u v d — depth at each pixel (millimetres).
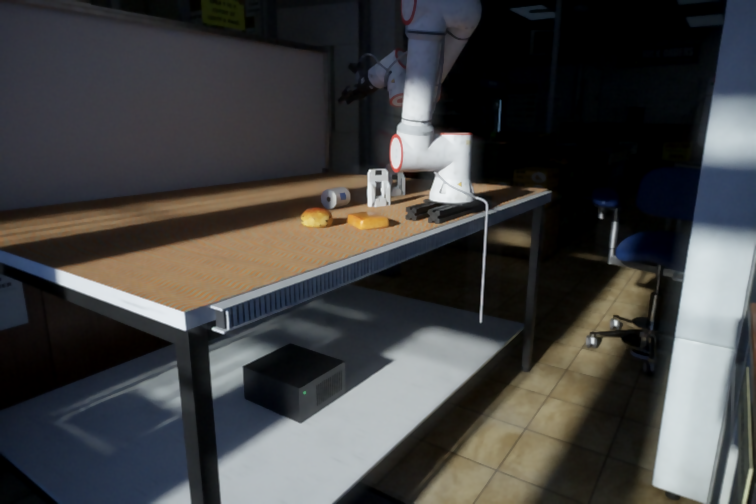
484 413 2164
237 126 2452
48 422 1678
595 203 2543
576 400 2268
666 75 11242
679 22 9892
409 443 1960
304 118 2817
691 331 1509
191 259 1125
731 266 1421
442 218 1533
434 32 1425
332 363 1816
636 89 11616
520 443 1963
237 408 1765
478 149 10259
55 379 2034
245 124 2490
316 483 1403
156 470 1451
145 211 1710
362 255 1178
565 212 5278
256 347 2240
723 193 1398
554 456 1888
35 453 1522
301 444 1571
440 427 2063
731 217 1399
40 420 1689
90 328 2116
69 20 1793
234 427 1656
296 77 2724
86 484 1394
